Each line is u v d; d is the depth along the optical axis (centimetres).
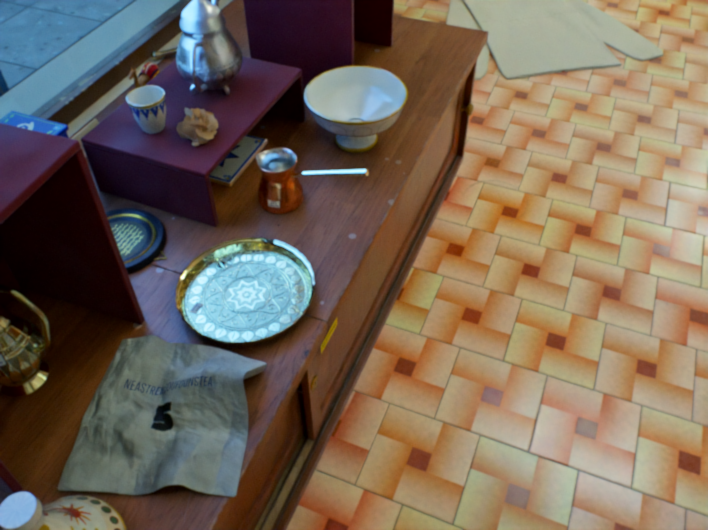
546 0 271.8
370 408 142.4
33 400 93.3
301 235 115.6
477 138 209.8
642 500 127.0
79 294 102.5
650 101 222.1
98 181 123.3
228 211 120.4
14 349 87.6
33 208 90.5
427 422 139.8
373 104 133.6
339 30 132.6
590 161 200.3
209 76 120.0
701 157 200.4
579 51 243.9
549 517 125.2
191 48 113.1
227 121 119.5
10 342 87.2
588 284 165.8
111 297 99.7
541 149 205.1
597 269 169.3
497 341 154.1
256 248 112.8
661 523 123.9
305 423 127.9
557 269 169.6
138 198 121.5
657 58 241.5
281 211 119.1
